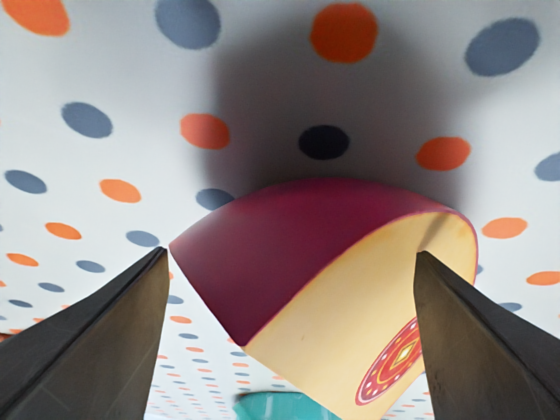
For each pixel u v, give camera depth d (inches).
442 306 3.52
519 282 7.93
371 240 3.54
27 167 6.24
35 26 4.21
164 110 5.02
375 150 5.28
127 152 5.74
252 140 5.32
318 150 5.37
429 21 3.81
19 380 2.27
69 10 4.03
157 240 7.81
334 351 4.23
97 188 6.54
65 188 6.62
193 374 17.46
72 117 5.26
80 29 4.20
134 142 5.56
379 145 5.20
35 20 4.16
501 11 3.67
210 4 3.86
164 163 5.87
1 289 10.82
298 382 4.08
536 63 4.06
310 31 3.99
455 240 4.76
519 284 8.00
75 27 4.18
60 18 4.11
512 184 5.59
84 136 5.55
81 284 10.03
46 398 2.34
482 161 5.27
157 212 6.98
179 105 4.93
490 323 2.86
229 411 25.48
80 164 6.07
